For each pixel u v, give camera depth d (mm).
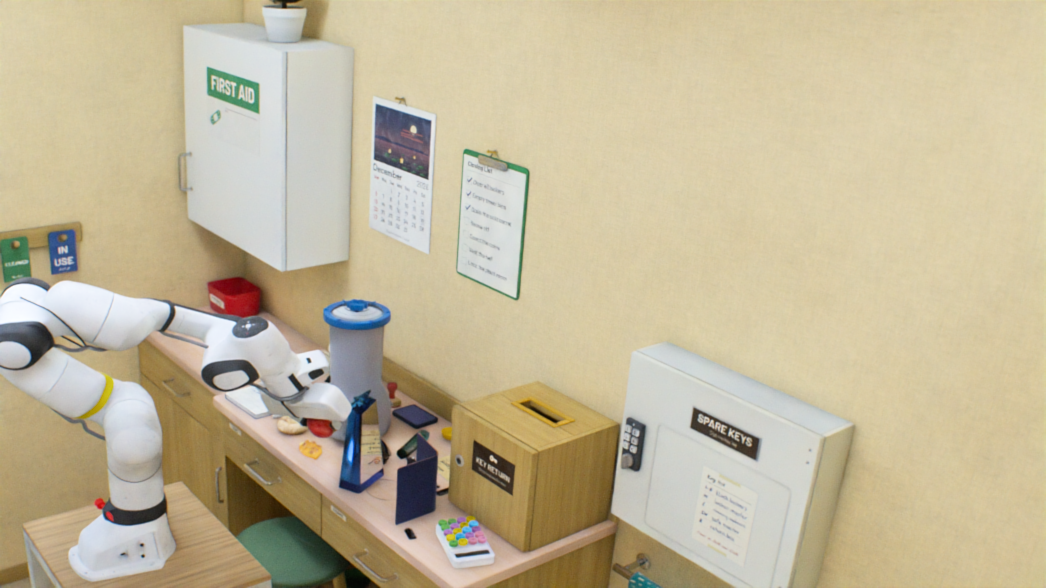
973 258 1610
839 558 1911
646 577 2222
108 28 2898
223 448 2815
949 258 1640
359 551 2356
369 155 2782
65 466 3264
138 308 2061
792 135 1812
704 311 2040
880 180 1704
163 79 3053
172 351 3049
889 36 1639
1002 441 1631
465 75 2428
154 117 3075
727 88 1894
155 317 2099
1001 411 1623
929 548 1766
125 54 2955
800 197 1826
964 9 1538
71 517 2441
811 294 1849
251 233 2913
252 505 2931
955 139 1593
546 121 2260
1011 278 1570
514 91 2316
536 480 2139
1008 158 1536
